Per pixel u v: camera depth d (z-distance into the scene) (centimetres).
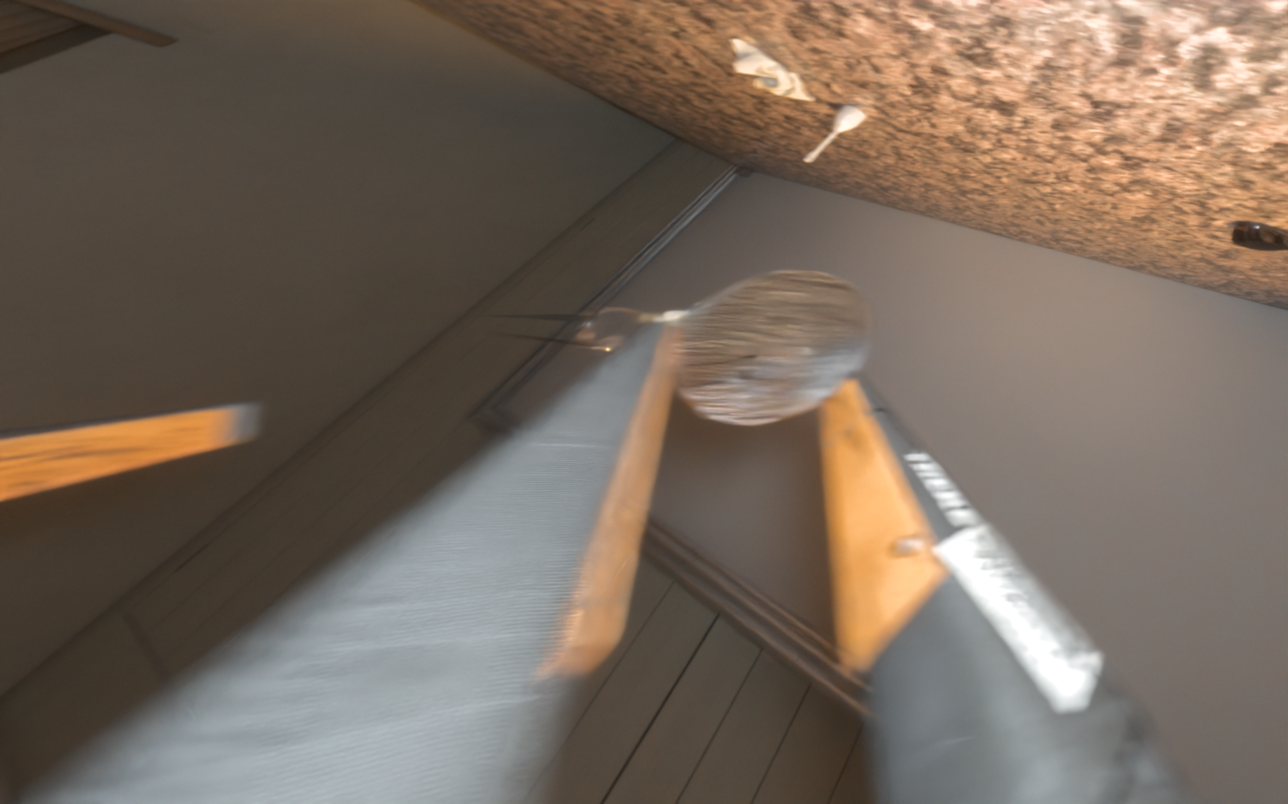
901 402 66.3
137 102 58.0
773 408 9.3
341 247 78.4
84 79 54.6
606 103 108.3
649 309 83.9
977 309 73.9
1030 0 20.4
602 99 107.2
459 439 80.2
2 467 7.6
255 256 70.6
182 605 69.0
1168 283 71.9
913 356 70.5
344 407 86.2
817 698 54.5
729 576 55.1
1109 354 66.2
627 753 53.5
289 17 65.6
